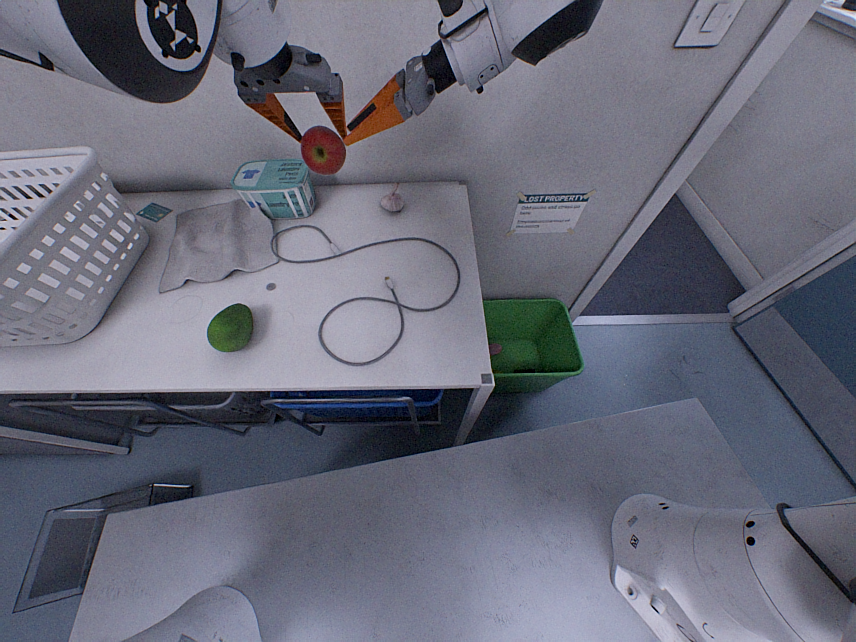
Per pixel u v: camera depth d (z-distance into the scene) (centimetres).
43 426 106.3
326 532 45.0
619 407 133.7
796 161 140.8
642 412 52.7
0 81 61.8
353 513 46.2
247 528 45.6
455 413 134.9
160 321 60.5
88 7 15.0
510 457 49.6
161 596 41.6
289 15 26.9
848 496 112.7
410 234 71.5
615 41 57.3
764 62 58.7
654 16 54.2
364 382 52.2
